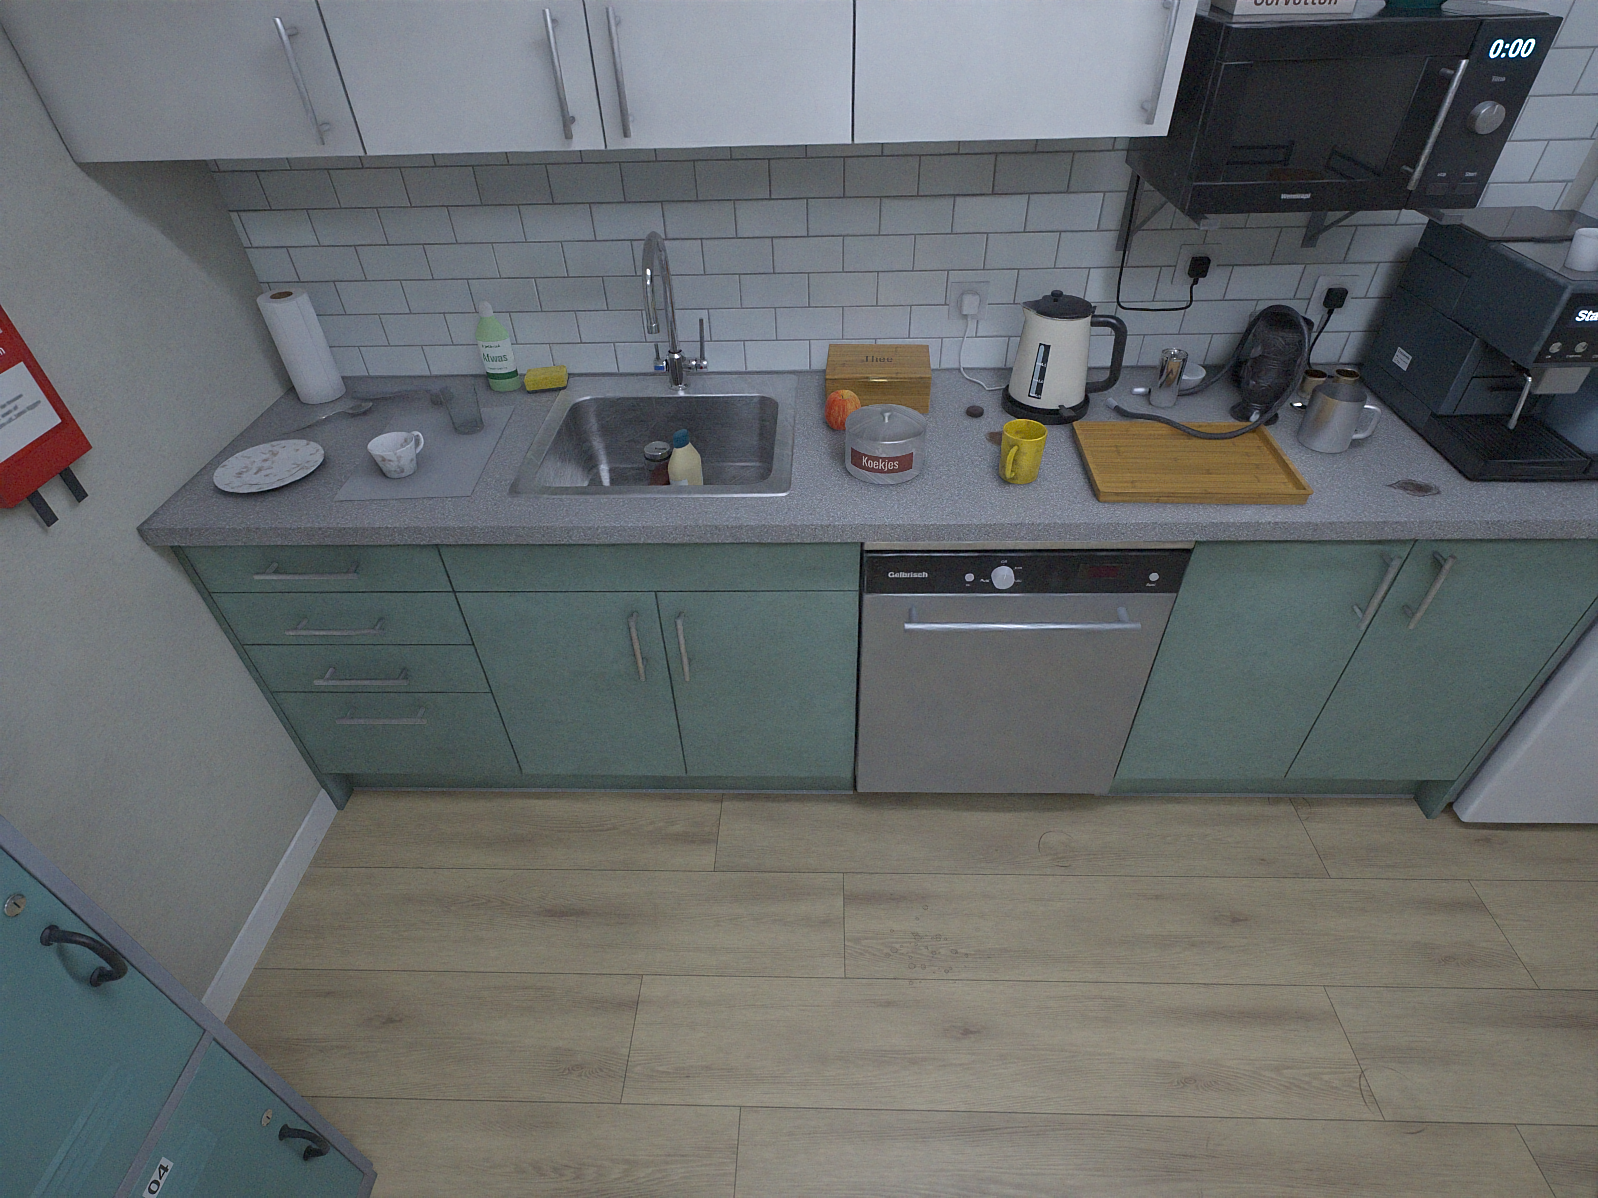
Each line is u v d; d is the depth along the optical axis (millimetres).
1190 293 1781
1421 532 1441
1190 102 1327
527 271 1816
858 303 1839
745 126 1329
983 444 1663
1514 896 1863
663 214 1732
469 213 1742
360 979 1791
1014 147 1633
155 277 1566
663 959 1806
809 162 1661
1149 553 1518
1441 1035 1644
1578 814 1927
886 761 1922
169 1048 1024
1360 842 1978
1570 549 1502
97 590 1440
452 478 1616
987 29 1238
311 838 2022
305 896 1947
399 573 1620
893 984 1751
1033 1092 1586
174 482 1610
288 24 1260
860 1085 1604
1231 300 1811
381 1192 1491
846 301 1837
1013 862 1963
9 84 1287
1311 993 1713
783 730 1882
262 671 1809
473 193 1717
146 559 1543
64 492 1378
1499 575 1544
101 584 1448
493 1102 1599
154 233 1564
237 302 1783
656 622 1682
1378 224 1703
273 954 1840
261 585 1650
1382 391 1742
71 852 1389
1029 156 1642
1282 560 1537
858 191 1692
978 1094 1586
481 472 1631
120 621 1486
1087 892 1899
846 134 1332
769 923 1863
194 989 1658
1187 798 2087
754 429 1905
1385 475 1536
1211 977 1744
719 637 1704
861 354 1803
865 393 1750
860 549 1575
